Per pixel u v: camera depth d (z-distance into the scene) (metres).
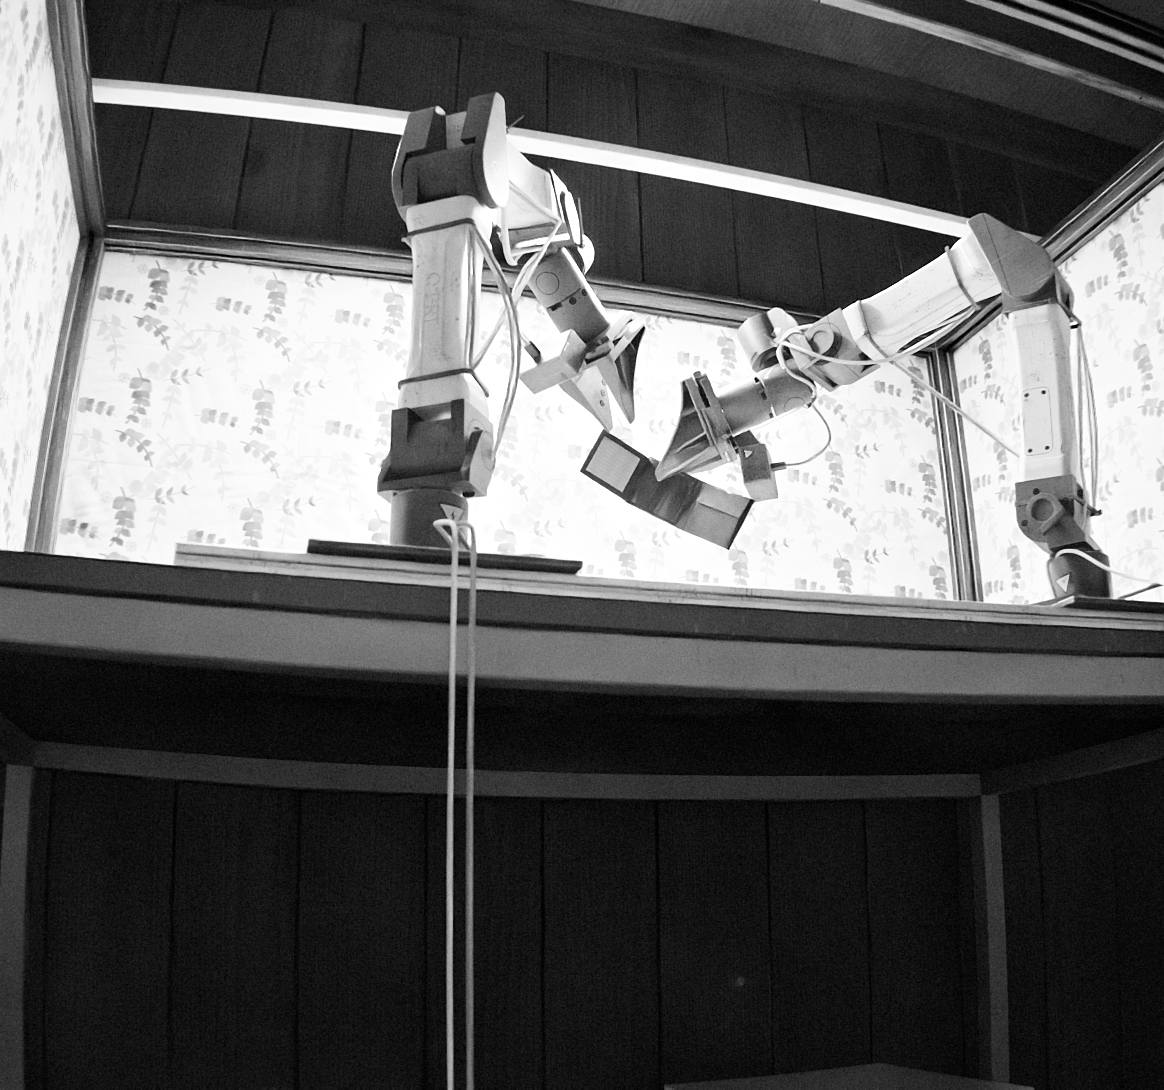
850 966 1.829
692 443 1.367
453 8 2.305
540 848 1.751
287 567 0.793
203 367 1.734
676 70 2.423
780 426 2.008
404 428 0.938
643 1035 1.698
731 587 0.885
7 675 1.021
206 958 1.549
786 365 1.338
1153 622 1.008
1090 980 1.950
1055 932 1.960
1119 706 1.255
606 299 1.950
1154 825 2.097
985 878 1.802
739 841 1.844
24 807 1.415
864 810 1.929
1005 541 1.930
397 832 1.693
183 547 0.771
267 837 1.633
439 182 1.002
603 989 1.705
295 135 2.014
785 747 1.448
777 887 1.838
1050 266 1.148
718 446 1.343
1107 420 1.689
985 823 1.832
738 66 2.483
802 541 1.948
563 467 1.861
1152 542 1.571
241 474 1.701
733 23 2.483
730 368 2.015
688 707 1.149
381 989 1.610
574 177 2.160
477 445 0.923
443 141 1.065
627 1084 1.666
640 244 2.164
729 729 1.292
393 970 1.625
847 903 1.863
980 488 2.017
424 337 0.960
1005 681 0.931
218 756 1.519
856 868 1.888
